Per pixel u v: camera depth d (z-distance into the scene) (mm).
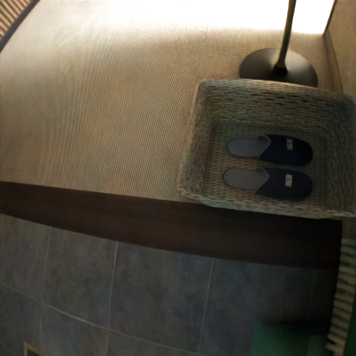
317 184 644
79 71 901
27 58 1040
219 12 869
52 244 729
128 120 787
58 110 863
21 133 878
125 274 672
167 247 670
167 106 776
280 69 693
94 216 721
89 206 731
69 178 773
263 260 626
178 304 633
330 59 717
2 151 881
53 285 697
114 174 747
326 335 482
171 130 752
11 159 855
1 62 1120
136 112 790
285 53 625
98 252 698
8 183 824
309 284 595
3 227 784
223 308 615
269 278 616
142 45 875
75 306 671
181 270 653
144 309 642
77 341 644
